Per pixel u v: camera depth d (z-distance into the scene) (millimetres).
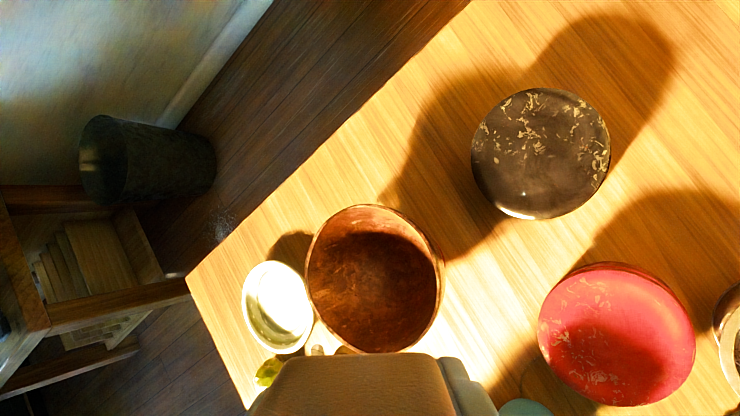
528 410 322
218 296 524
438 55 367
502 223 349
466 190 362
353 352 408
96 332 1804
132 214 1806
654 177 296
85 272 1668
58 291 1790
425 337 390
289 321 458
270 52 1553
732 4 255
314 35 1453
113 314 1497
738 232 275
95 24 1282
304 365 67
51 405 2572
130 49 1417
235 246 504
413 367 65
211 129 1732
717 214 280
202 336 1843
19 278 1337
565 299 291
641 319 269
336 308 362
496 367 359
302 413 52
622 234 308
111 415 2246
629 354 273
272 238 474
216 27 1522
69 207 1625
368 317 366
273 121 1567
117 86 1517
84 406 2379
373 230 370
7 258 1345
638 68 296
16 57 1244
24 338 1295
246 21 1545
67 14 1215
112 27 1318
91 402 2339
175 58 1545
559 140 285
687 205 288
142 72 1522
